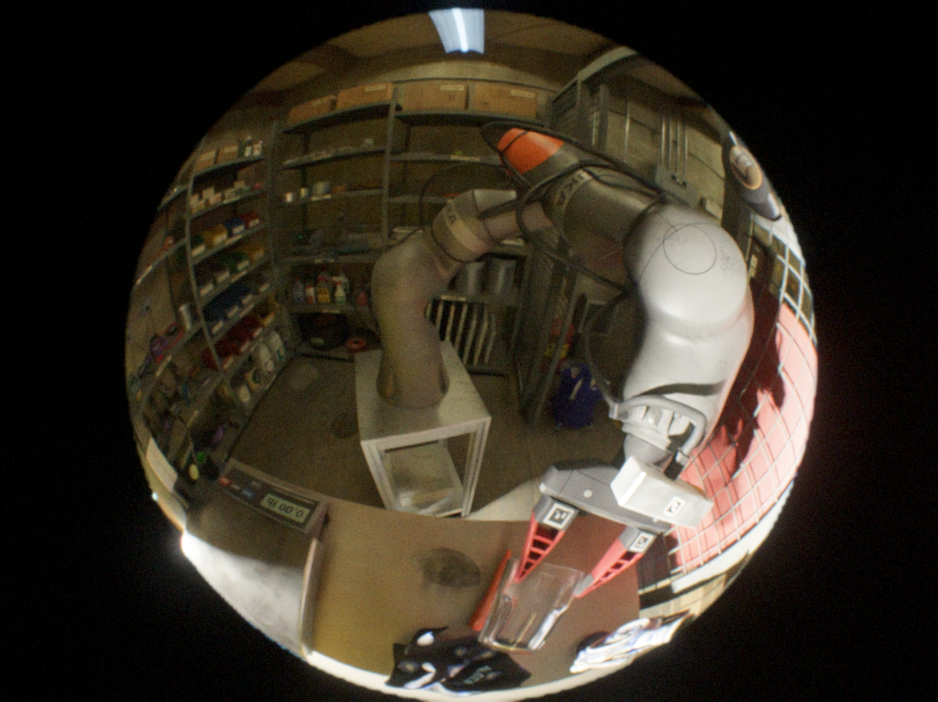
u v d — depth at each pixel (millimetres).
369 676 117
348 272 2192
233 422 1334
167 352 684
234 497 304
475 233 502
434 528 416
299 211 1827
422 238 635
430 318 2114
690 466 381
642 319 191
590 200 240
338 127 1407
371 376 897
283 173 1580
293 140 1395
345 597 272
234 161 777
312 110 1009
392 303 613
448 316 2432
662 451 165
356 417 1733
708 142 1063
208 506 239
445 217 509
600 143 787
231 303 1327
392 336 690
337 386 1944
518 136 332
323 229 1858
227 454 1175
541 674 154
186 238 655
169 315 862
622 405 174
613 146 1453
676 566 292
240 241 1538
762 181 77
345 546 355
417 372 765
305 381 1936
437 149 1601
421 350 736
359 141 1516
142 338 546
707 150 1141
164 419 682
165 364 649
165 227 536
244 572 179
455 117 1272
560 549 388
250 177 1337
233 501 278
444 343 1095
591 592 304
